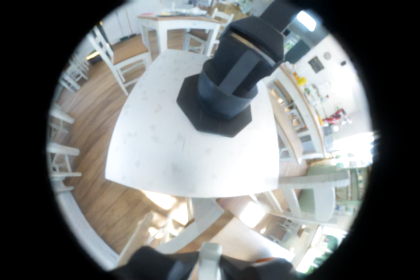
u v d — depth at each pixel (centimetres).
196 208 22.9
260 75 9.8
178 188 14.7
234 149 19.6
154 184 13.6
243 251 9.5
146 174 13.5
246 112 22.0
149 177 13.6
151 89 16.7
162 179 14.2
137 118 14.7
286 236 94.7
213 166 17.5
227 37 7.2
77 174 31.4
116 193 53.0
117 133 12.8
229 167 18.4
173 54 21.0
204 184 16.2
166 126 16.3
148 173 13.7
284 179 22.8
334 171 81.3
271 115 27.2
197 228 14.7
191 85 18.9
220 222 11.3
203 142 17.9
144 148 14.3
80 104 43.6
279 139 131.1
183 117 17.7
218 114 17.9
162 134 15.8
